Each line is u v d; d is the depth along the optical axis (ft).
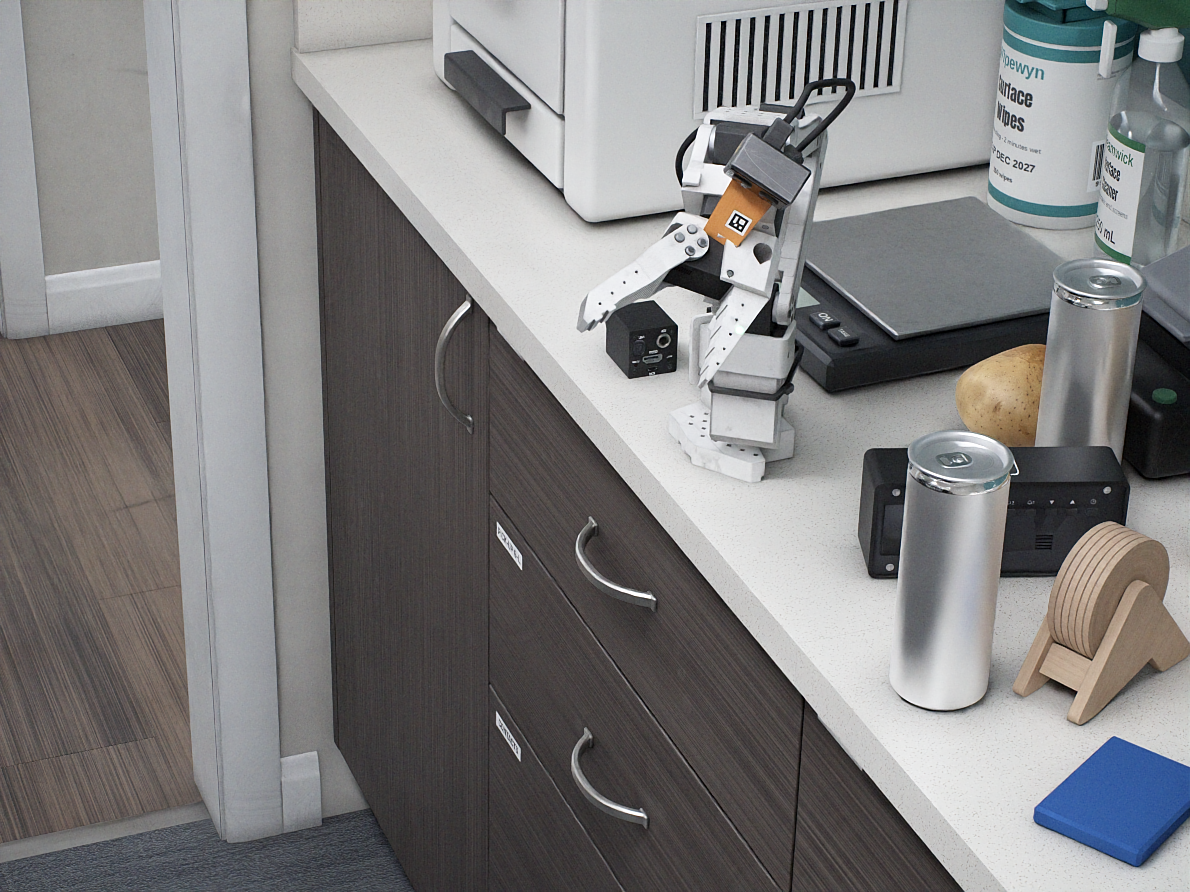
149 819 9.502
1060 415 5.583
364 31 8.119
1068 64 6.772
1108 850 4.589
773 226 5.051
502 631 7.251
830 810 5.326
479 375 7.065
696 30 6.759
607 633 6.431
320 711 9.321
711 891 6.046
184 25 7.933
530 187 7.185
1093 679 4.936
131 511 11.468
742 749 5.722
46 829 9.452
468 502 7.354
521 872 7.459
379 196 7.692
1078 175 6.922
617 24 6.663
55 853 9.330
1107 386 5.527
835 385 6.093
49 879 9.199
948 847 4.693
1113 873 4.556
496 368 6.915
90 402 12.359
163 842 9.398
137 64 12.556
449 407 7.132
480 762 7.669
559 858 7.100
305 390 8.701
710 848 6.006
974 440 4.877
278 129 8.236
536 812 7.229
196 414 8.596
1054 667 5.013
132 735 9.977
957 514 4.759
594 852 6.807
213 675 9.078
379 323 7.919
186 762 9.830
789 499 5.690
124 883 9.188
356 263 8.053
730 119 5.226
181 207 8.261
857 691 5.038
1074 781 4.728
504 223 6.966
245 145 8.175
